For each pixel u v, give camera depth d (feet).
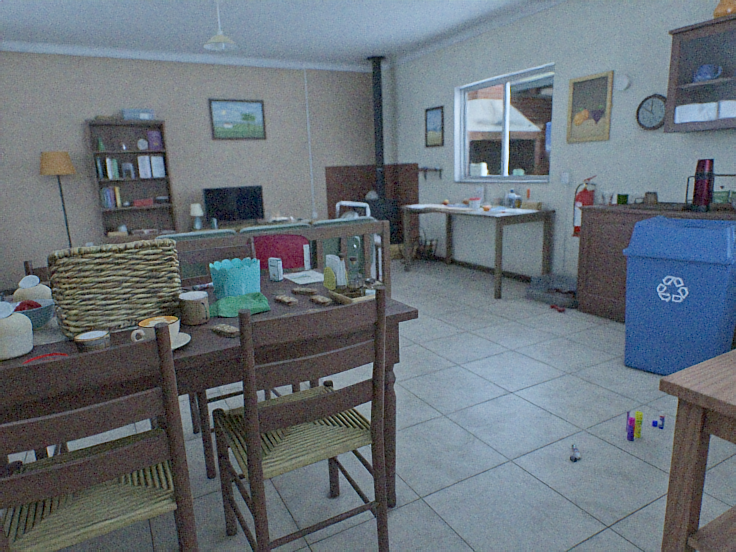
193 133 19.407
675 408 7.818
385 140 22.956
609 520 5.455
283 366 3.903
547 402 8.176
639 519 5.454
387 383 5.384
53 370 3.058
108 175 18.176
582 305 12.904
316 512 5.769
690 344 8.516
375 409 4.511
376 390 4.446
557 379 9.020
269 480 6.403
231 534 5.434
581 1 13.175
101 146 17.448
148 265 4.930
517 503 5.786
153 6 13.430
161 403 3.530
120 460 3.467
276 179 21.343
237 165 20.442
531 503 5.777
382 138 21.428
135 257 4.823
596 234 12.122
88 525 3.584
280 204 21.630
